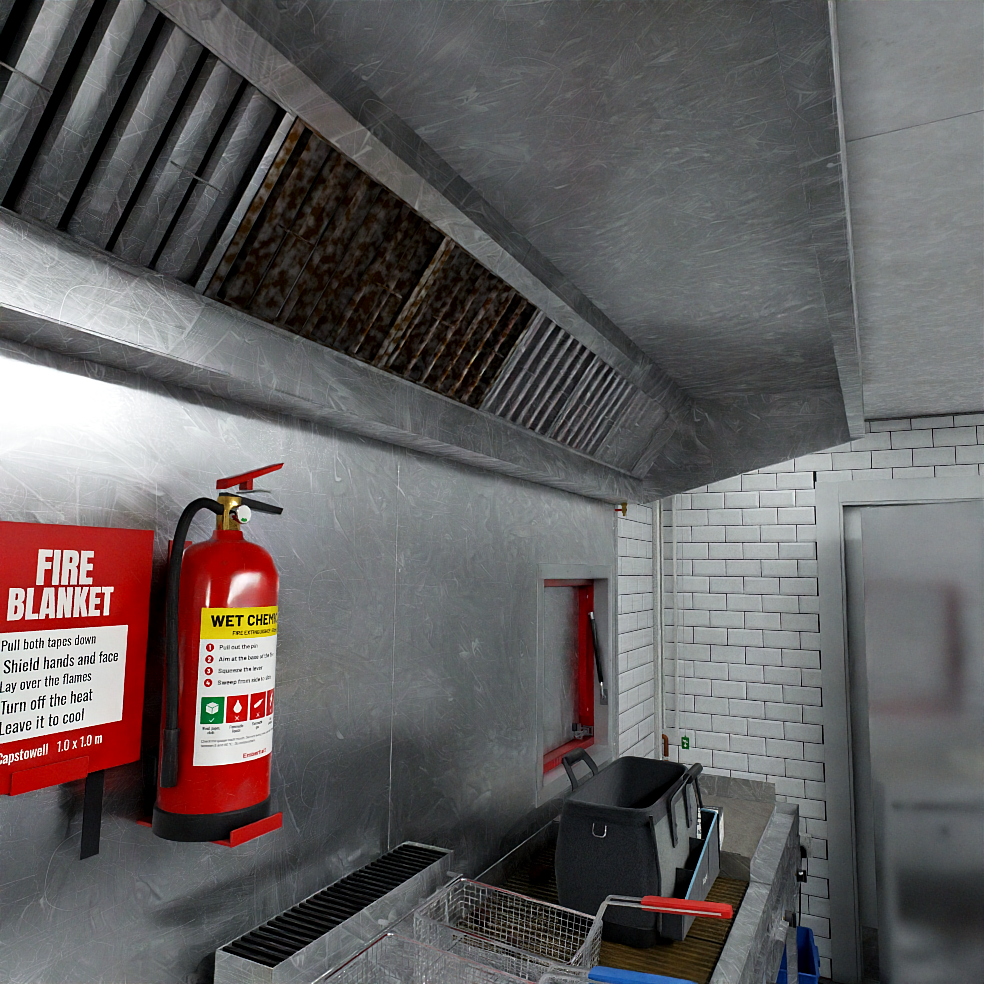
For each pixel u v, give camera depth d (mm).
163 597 1070
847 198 1128
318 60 947
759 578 3340
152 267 961
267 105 947
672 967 1487
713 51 948
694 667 3432
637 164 1212
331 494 1410
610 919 1582
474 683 1878
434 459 1747
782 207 1348
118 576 950
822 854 3115
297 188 1050
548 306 1681
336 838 1386
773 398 2727
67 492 948
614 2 869
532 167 1225
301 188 1048
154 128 860
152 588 1054
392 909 1280
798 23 649
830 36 664
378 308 1289
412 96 1045
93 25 780
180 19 801
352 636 1450
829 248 1094
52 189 826
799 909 3082
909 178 1256
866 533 2675
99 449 990
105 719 927
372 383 1353
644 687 3246
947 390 2684
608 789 1993
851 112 1079
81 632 903
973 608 2352
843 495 3205
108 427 1003
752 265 1603
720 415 2809
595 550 2728
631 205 1347
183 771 951
